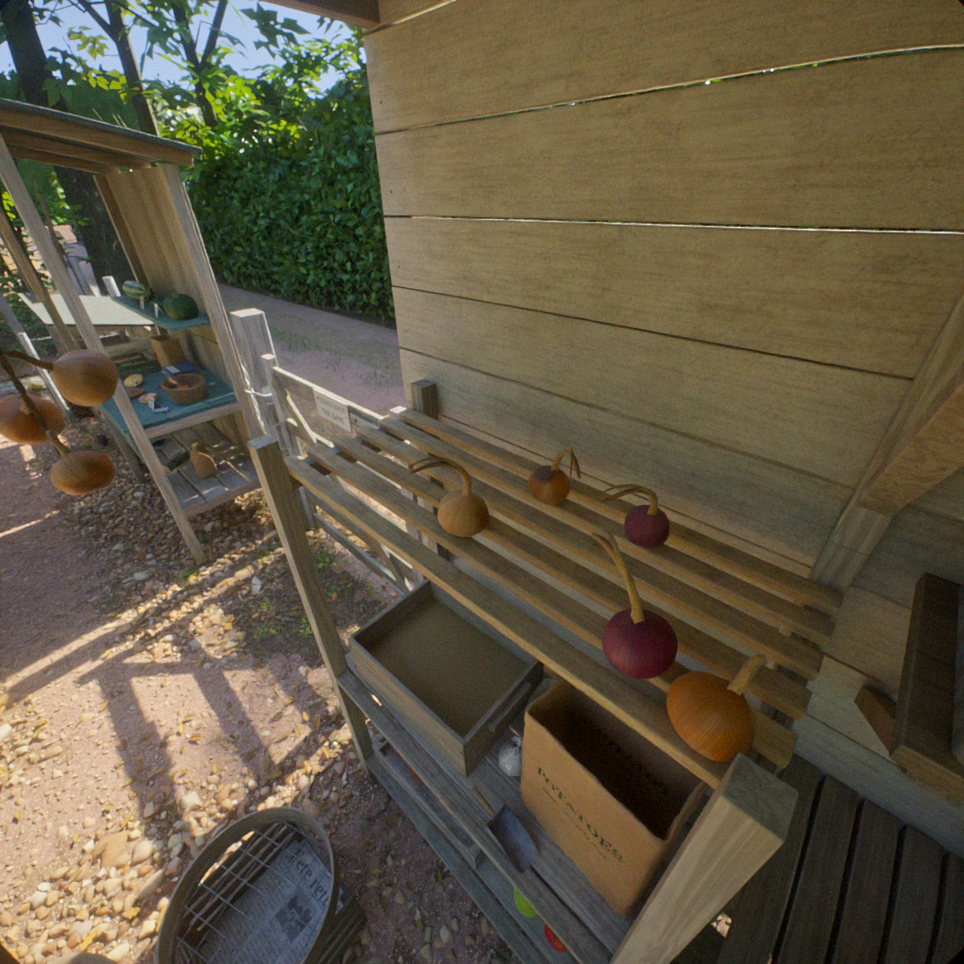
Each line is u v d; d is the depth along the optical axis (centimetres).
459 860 125.1
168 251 230.9
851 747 73.2
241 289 991.1
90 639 207.8
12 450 369.6
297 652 201.2
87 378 60.0
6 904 128.0
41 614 221.3
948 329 43.0
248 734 170.1
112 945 122.3
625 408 76.6
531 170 70.5
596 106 60.4
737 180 53.2
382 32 79.1
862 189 46.4
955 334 42.9
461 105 74.3
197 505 237.9
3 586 237.9
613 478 84.5
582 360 78.6
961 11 37.1
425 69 76.2
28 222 158.5
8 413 60.9
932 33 39.3
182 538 270.6
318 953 103.5
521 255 78.2
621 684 48.2
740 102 50.2
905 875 65.9
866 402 53.4
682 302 63.2
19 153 228.3
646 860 63.8
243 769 159.0
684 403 69.0
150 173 203.1
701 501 73.8
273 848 133.4
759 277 55.6
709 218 56.8
